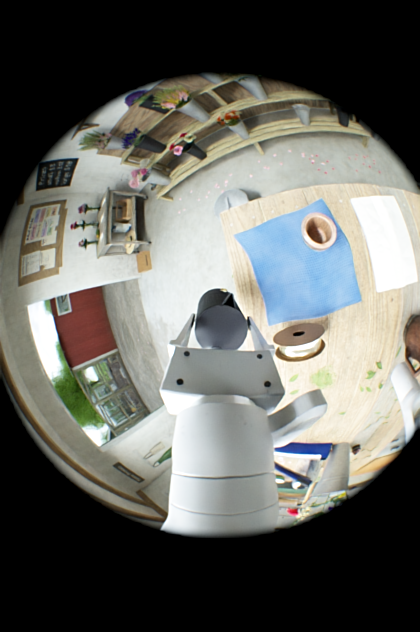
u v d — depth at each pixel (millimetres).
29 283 648
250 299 471
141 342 2970
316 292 357
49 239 862
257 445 58
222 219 452
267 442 62
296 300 394
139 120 447
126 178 1488
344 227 266
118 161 1015
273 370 129
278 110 481
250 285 460
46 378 724
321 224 264
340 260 298
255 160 996
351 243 267
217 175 1253
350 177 577
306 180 843
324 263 327
